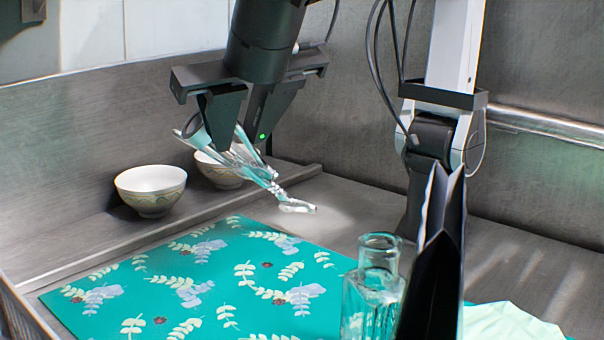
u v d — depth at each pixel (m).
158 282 0.531
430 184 0.270
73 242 0.612
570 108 0.586
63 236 0.625
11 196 0.585
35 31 0.584
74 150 0.646
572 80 0.575
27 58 0.585
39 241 0.608
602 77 0.547
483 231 0.656
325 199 0.756
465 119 0.552
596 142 0.531
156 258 0.579
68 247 0.599
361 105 0.797
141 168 0.727
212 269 0.561
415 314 0.204
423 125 0.590
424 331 0.217
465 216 0.217
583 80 0.565
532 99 0.618
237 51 0.424
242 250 0.604
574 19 0.552
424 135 0.585
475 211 0.712
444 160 0.574
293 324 0.470
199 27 0.790
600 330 0.437
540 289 0.518
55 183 0.633
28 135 0.588
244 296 0.513
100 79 0.653
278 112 0.510
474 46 0.560
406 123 0.601
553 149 0.614
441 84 0.573
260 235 0.641
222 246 0.612
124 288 0.516
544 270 0.555
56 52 0.615
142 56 0.723
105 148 0.684
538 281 0.534
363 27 0.758
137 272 0.548
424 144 0.586
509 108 0.604
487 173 0.686
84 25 0.637
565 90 0.585
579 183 0.600
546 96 0.604
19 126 0.576
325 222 0.684
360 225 0.676
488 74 0.650
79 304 0.482
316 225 0.676
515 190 0.664
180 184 0.672
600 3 0.524
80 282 0.521
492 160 0.677
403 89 0.595
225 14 0.823
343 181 0.825
